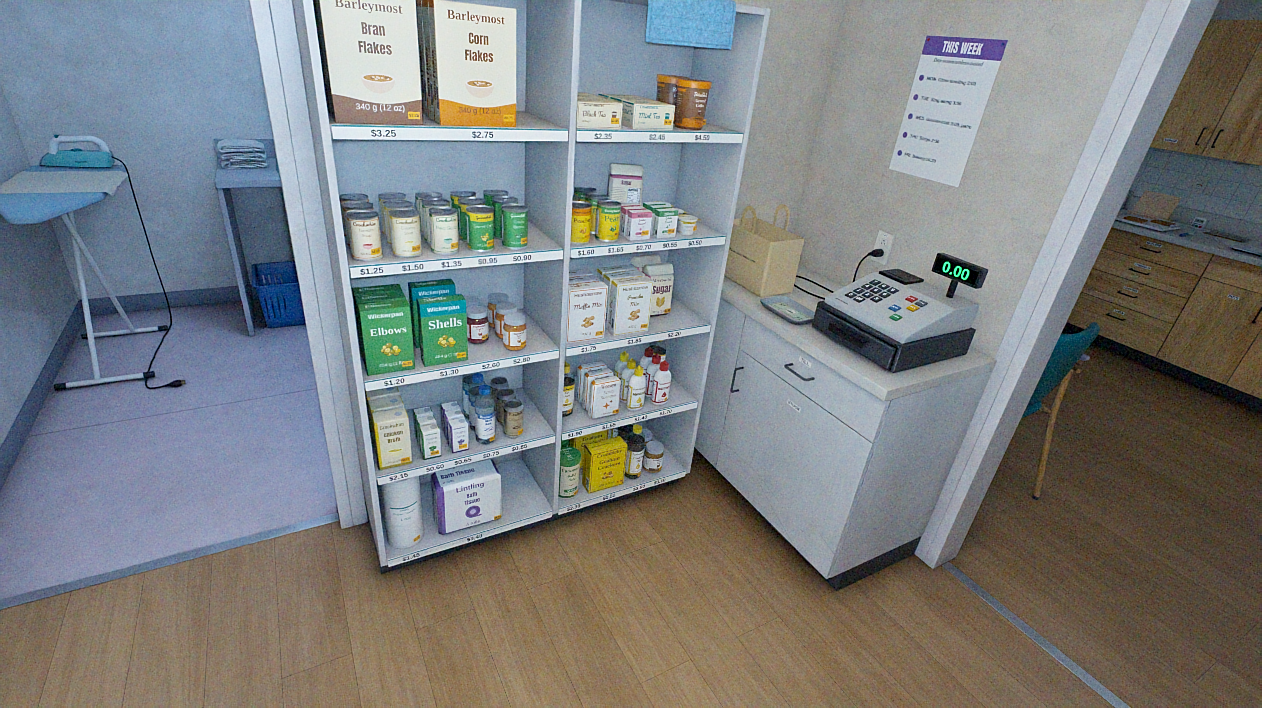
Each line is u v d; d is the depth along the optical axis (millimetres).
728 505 2491
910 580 2224
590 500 2277
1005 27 1787
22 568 1928
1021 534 2503
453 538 2043
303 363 3160
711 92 1979
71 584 1889
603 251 1813
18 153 2896
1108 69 1588
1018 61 1771
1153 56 1497
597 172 2053
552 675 1770
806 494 2078
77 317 3261
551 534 2259
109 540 2053
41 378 2696
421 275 1915
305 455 2524
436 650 1806
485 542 2195
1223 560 2480
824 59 2318
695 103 1784
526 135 1545
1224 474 3041
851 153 2326
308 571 2014
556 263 1814
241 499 2272
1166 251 3888
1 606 1804
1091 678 1929
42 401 2665
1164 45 1476
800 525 2129
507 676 1755
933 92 2005
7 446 2305
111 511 2165
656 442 2439
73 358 3005
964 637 2024
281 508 2251
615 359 2464
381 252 1548
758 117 2288
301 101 1557
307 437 2629
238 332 3386
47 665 1666
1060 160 1716
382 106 1383
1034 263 1816
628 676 1789
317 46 1253
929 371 1833
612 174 1962
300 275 1740
